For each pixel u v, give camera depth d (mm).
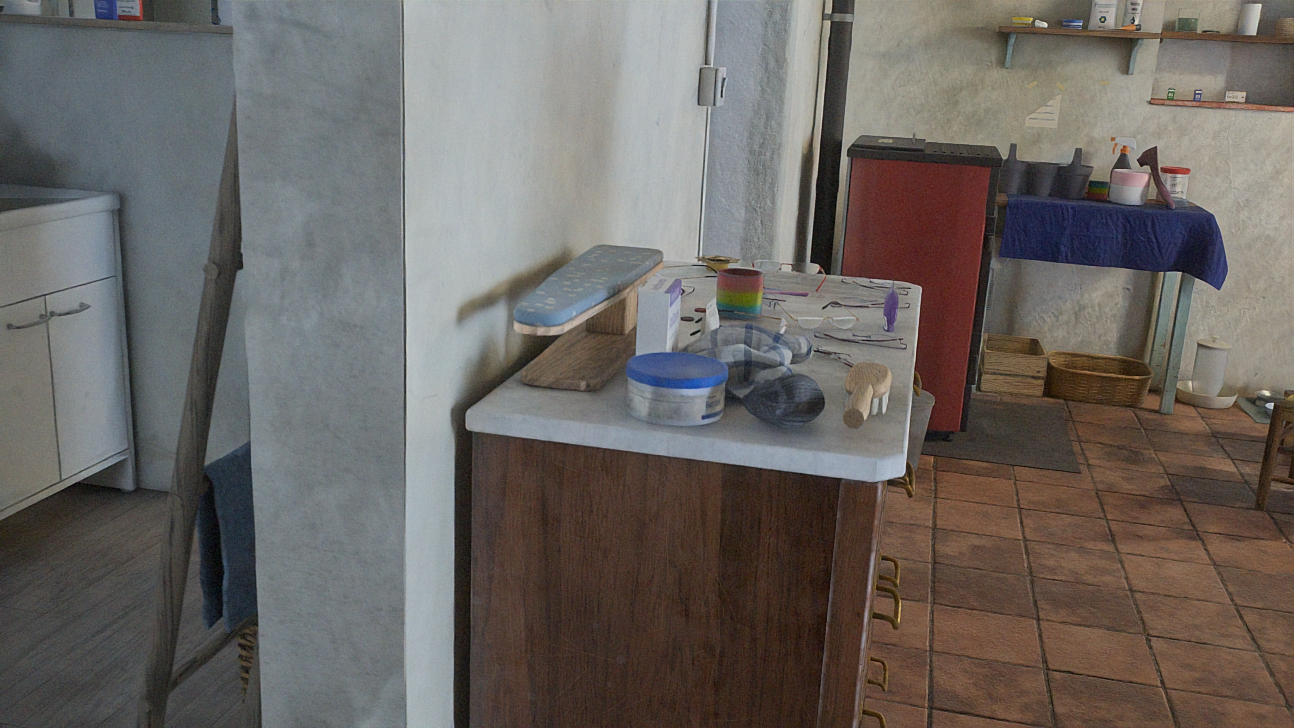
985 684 2606
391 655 1345
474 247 1411
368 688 1363
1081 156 4550
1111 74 4780
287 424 1303
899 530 3413
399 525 1301
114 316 3251
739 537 1358
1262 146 4714
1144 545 3392
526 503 1411
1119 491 3802
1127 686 2627
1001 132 4931
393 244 1220
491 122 1421
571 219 1787
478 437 1405
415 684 1378
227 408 3317
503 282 1525
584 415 1380
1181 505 3720
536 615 1445
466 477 1468
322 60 1189
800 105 3880
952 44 4892
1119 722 2483
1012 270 5054
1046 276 5028
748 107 3510
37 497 3033
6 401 2894
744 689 1404
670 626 1406
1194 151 4776
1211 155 4765
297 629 1366
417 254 1250
